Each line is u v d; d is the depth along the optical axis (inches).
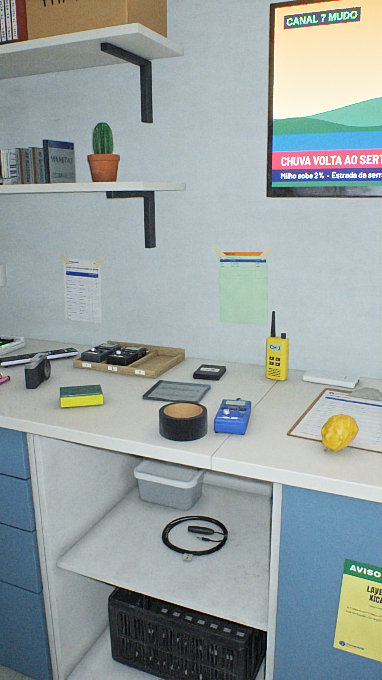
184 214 64.18
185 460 42.95
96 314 72.51
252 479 67.16
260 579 52.24
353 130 48.08
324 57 47.55
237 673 53.90
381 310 57.82
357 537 39.58
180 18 58.81
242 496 66.89
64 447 54.65
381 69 45.99
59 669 58.15
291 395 54.30
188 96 60.58
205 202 62.79
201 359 66.40
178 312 67.60
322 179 50.17
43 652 57.41
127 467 67.07
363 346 59.49
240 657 53.19
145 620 57.46
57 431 47.63
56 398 54.14
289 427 46.90
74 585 58.58
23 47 55.00
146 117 61.58
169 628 56.36
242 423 45.14
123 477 66.38
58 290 74.13
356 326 59.28
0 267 75.95
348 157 48.80
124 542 58.16
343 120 48.21
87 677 58.88
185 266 65.73
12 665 60.27
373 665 41.60
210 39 58.09
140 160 64.76
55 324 75.73
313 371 59.48
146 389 56.42
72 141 67.81
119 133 65.01
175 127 62.06
